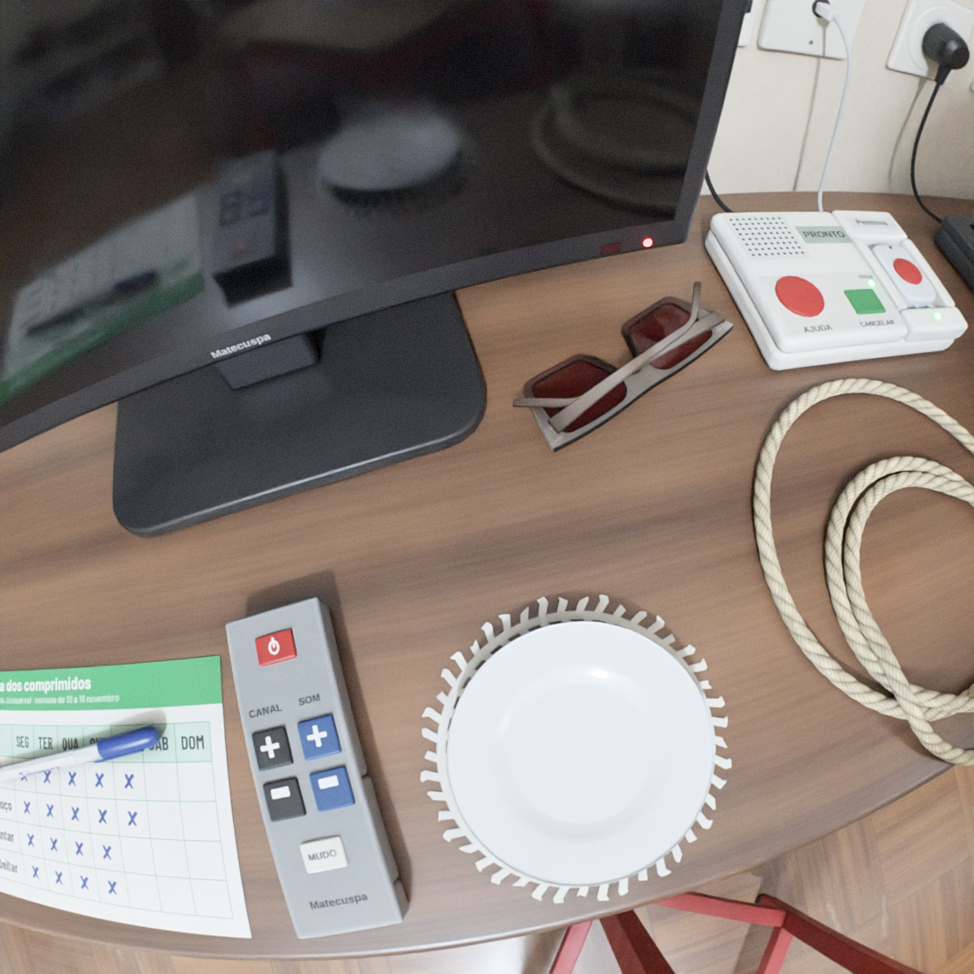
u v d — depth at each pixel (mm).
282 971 771
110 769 239
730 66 190
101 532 296
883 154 378
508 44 166
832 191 403
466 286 280
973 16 220
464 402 306
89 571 286
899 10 241
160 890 213
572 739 235
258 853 225
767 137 361
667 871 215
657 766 227
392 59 161
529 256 272
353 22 144
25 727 245
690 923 796
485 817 218
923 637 252
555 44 170
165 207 181
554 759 232
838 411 311
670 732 230
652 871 218
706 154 235
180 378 325
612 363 328
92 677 259
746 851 218
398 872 219
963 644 248
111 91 130
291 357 307
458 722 235
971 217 350
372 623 271
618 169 234
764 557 269
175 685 258
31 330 200
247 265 223
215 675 260
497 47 167
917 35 252
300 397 313
